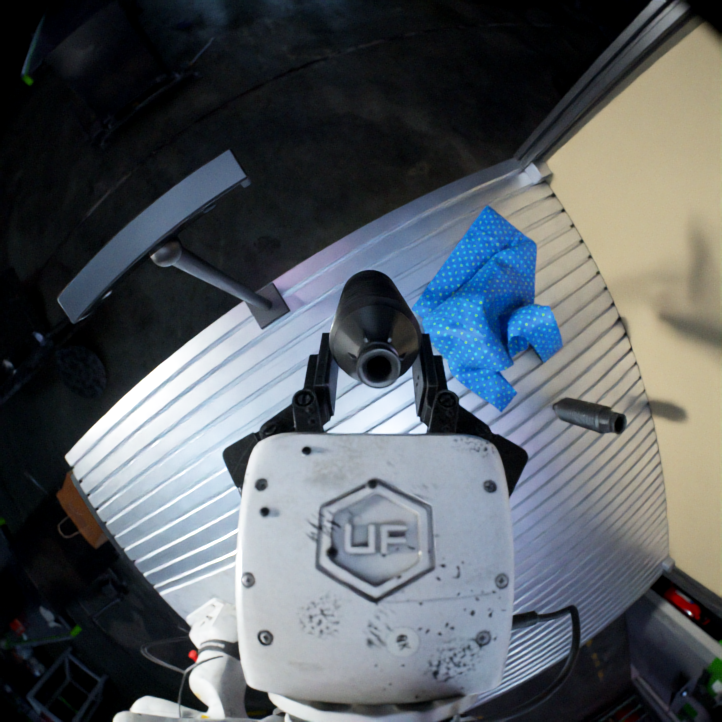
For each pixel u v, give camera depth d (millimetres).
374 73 1153
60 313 1147
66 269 1133
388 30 1126
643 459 594
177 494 554
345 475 107
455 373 549
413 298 541
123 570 1250
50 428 1179
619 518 604
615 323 575
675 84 145
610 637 1487
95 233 1133
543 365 561
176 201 159
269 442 117
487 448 114
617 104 261
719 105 104
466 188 532
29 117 951
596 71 226
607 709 1710
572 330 560
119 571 1249
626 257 461
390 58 1147
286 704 56
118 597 1185
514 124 1205
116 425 538
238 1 1030
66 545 934
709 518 430
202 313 1199
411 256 536
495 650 68
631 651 1512
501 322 528
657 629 994
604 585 618
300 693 60
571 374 566
